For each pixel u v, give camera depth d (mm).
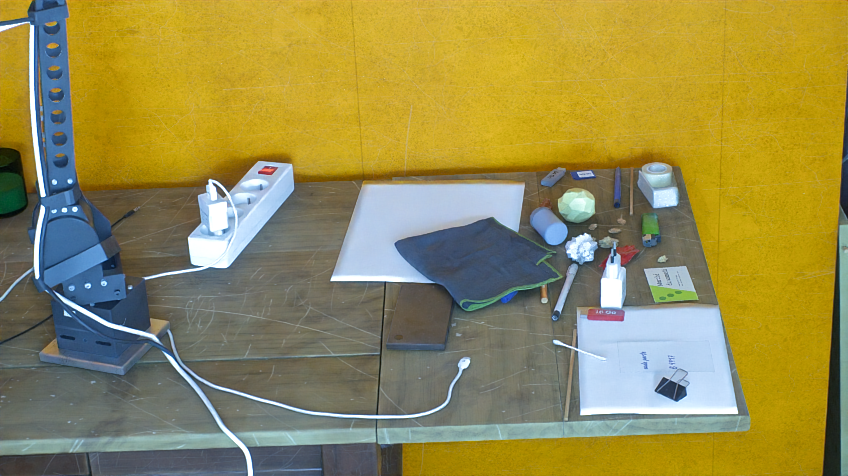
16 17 2553
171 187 2676
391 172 2671
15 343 2241
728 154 2666
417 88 2611
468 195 2557
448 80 2606
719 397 2053
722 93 2622
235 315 2279
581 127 2643
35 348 2227
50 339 2246
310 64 2592
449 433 2031
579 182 2581
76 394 2126
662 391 2059
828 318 2794
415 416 2045
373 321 2248
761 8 2564
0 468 2173
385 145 2651
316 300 2304
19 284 2381
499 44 2583
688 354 2136
